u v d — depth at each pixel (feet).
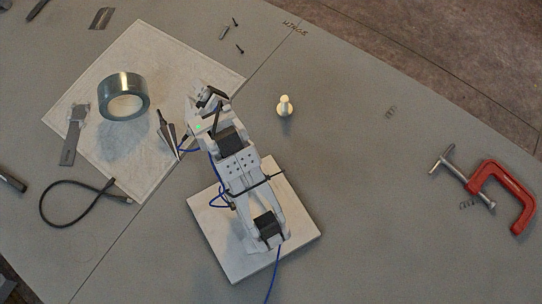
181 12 3.313
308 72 3.024
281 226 1.972
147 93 2.753
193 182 2.723
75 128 2.907
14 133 2.933
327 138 2.813
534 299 2.299
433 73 6.034
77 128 2.906
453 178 2.666
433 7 6.582
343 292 2.414
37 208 2.681
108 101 2.647
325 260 2.496
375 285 2.421
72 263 2.524
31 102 3.039
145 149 2.825
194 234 2.587
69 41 3.267
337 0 6.654
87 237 2.593
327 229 2.572
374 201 2.629
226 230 2.537
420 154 2.744
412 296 2.380
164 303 2.419
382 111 2.880
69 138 2.877
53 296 2.434
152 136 2.862
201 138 1.747
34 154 2.851
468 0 6.665
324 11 6.558
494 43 6.268
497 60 6.126
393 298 2.383
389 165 2.721
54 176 2.774
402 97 2.921
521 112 5.735
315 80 2.995
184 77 3.043
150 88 3.018
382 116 2.865
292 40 3.146
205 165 2.767
